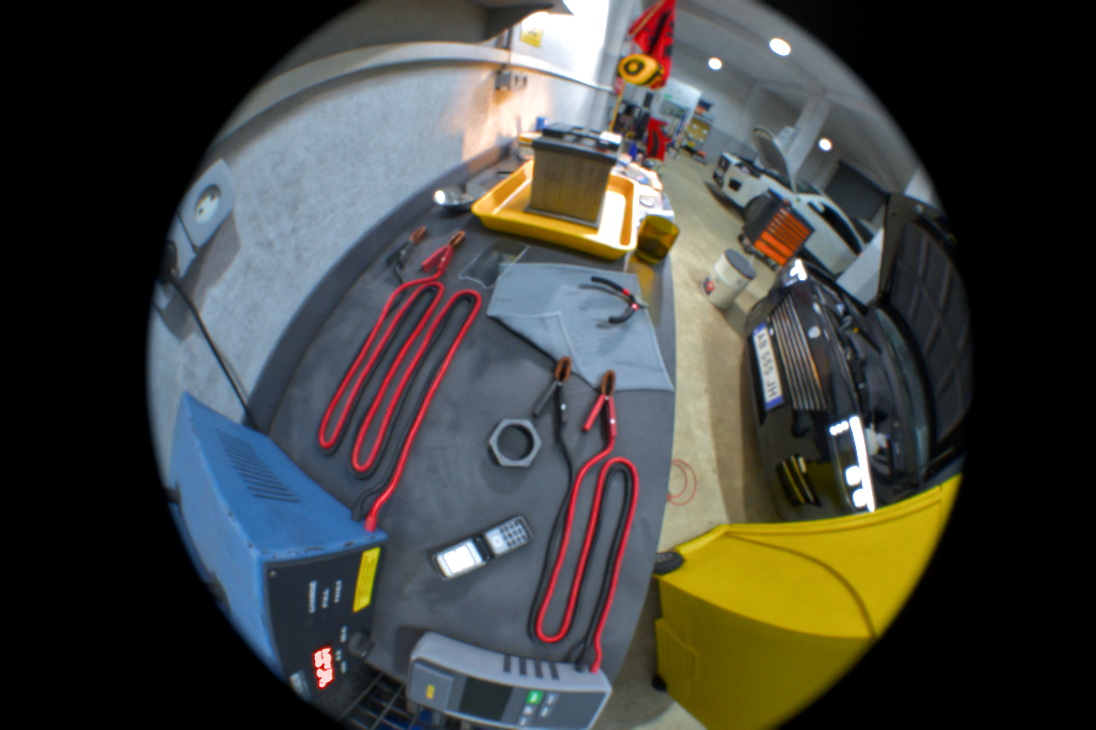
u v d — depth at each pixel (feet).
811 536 1.392
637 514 0.824
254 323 0.503
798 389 2.708
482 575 0.645
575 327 1.171
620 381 1.072
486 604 0.592
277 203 0.402
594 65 3.177
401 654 0.382
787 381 3.017
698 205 9.854
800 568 1.073
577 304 1.242
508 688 0.322
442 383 0.944
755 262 8.184
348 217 0.878
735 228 9.662
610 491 0.855
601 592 0.662
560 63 1.940
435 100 0.906
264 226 0.390
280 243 0.521
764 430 3.280
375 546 0.506
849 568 0.522
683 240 7.305
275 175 0.308
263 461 0.390
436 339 1.016
